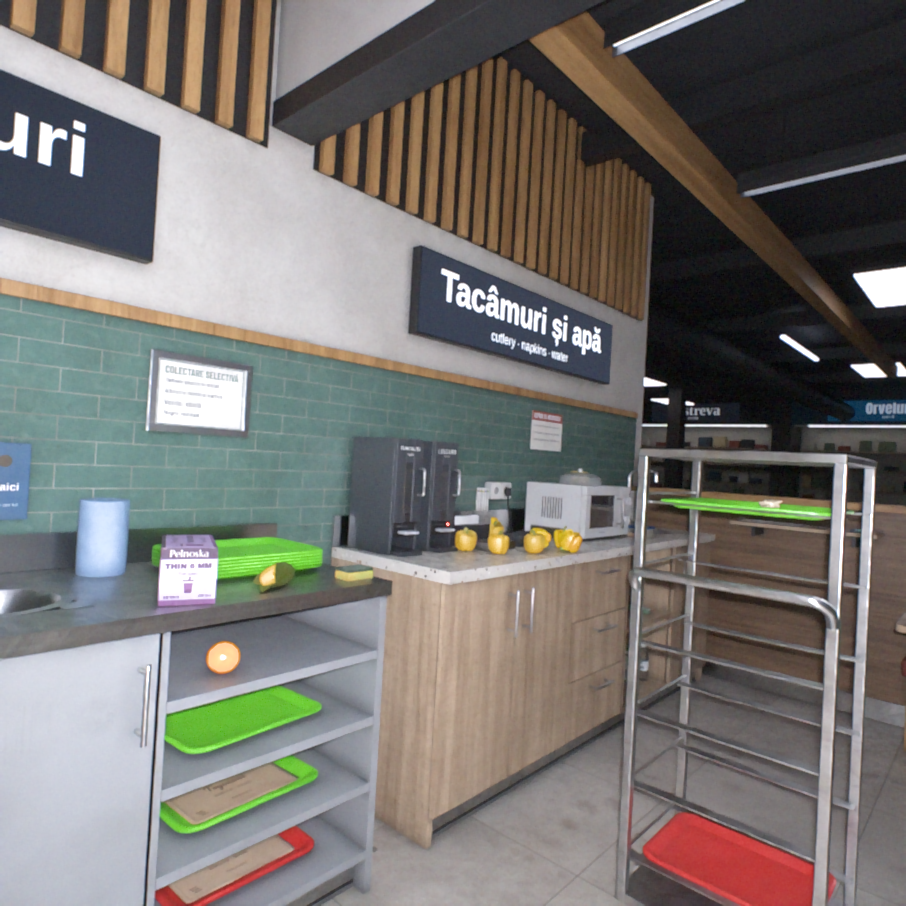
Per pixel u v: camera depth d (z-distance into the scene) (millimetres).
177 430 1936
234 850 1479
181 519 1964
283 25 2154
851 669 3411
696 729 1579
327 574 1844
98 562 1627
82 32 1689
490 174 3045
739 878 1605
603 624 2804
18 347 1628
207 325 1992
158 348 1894
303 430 2291
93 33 1734
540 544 2506
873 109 3310
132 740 1296
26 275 1642
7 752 1133
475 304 2924
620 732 2984
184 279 1953
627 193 4045
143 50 1834
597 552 2700
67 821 1210
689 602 1934
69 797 1211
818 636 3523
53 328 1686
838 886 1938
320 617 1982
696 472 1938
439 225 2791
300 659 1676
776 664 3660
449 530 2435
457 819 2164
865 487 1641
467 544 2460
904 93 3160
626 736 1651
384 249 2562
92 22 1732
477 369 3031
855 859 1618
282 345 2199
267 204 2158
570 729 2619
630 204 4105
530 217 3281
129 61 1806
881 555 3344
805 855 1389
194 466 1990
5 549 1615
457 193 2872
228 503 2080
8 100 1557
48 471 1688
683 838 1767
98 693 1244
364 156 2461
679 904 1605
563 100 3386
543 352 3358
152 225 1825
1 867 1132
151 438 1887
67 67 1695
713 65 3027
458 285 2831
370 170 2451
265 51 2095
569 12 1536
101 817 1256
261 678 1520
